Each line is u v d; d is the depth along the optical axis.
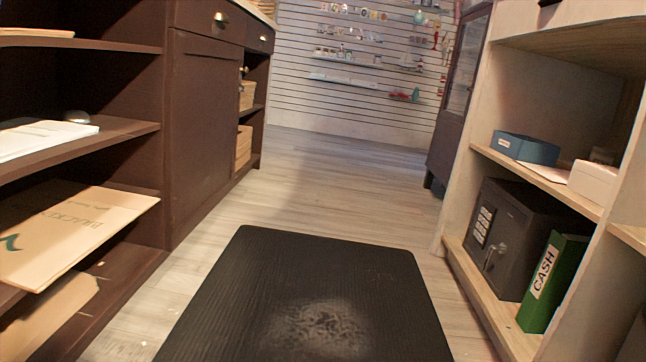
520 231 0.913
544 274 0.792
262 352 0.780
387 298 1.065
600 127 1.198
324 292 1.045
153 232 0.930
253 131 2.071
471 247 1.202
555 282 0.773
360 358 0.809
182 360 0.713
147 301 0.876
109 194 0.790
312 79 3.706
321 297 1.018
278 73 3.684
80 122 0.692
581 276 0.585
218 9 1.001
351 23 3.489
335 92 3.724
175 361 0.707
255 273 1.083
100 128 0.692
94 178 0.885
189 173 1.024
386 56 3.597
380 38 3.461
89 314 0.657
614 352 0.646
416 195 2.156
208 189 1.221
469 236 1.234
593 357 0.650
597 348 0.642
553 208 0.932
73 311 0.646
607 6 0.563
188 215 1.068
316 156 2.735
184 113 0.920
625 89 1.126
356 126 3.834
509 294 0.949
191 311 0.871
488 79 1.167
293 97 3.771
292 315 0.923
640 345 0.463
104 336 0.731
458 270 1.258
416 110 3.766
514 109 1.196
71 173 0.884
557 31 0.761
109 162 0.868
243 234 1.314
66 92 0.811
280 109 3.808
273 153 2.609
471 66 2.075
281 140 3.114
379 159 2.995
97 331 0.725
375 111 3.772
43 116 0.721
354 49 3.572
